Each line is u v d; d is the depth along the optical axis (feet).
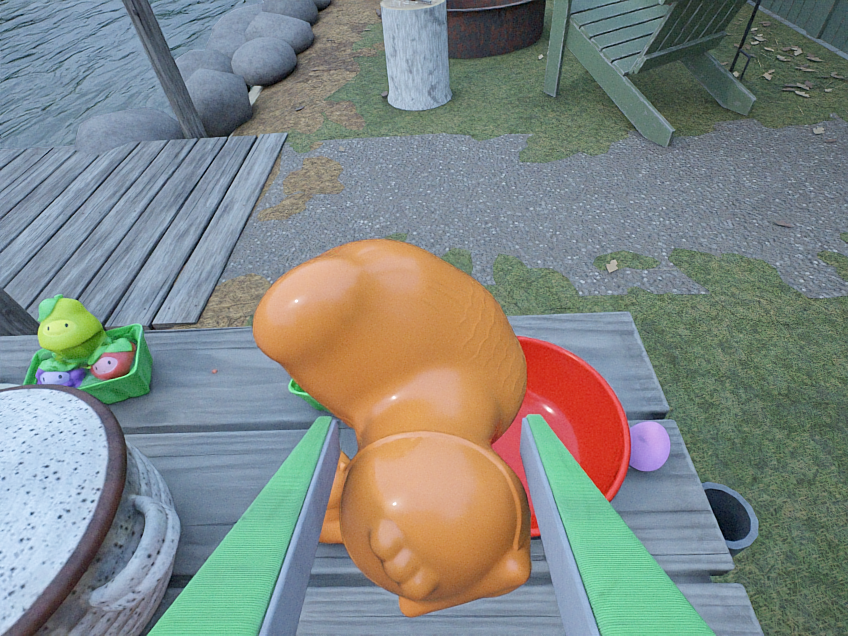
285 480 0.315
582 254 4.712
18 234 5.641
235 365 1.740
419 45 6.742
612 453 1.217
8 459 0.909
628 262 4.580
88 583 0.886
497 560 0.341
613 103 7.082
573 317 1.792
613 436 1.232
